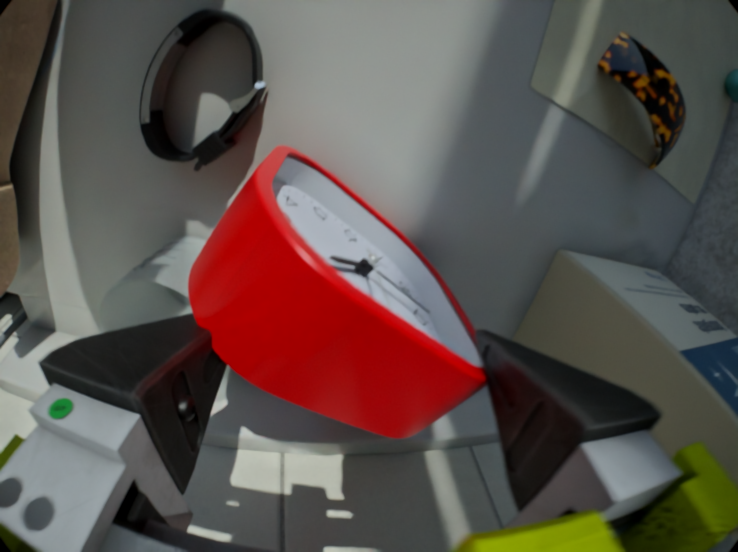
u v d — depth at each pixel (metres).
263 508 0.150
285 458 0.184
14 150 0.102
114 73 0.103
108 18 0.086
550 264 0.211
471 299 0.215
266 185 0.071
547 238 0.197
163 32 0.100
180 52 0.106
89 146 0.118
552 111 0.149
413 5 0.113
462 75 0.135
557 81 0.139
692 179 0.188
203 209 0.152
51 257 0.143
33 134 0.103
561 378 0.065
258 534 0.135
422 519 0.165
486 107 0.145
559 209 0.186
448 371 0.080
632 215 0.199
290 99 0.131
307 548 0.135
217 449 0.174
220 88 0.122
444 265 0.196
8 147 0.087
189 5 0.096
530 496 0.055
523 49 0.129
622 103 0.147
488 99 0.143
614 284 0.166
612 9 0.112
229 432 0.168
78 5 0.076
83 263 0.151
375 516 0.162
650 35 0.120
